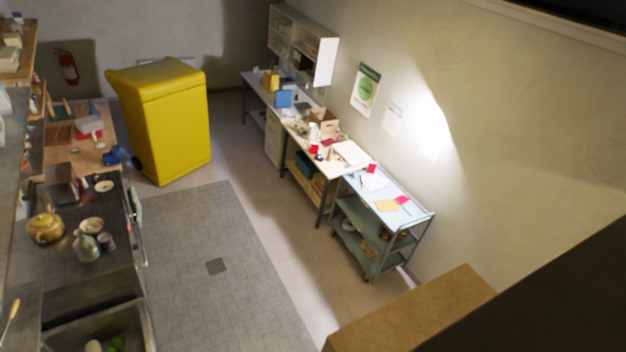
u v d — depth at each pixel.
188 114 3.874
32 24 2.990
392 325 1.159
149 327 1.924
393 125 3.255
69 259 1.866
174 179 4.175
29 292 1.501
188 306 2.955
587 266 0.392
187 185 4.152
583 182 1.974
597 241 0.429
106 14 4.661
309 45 3.983
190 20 5.236
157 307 2.910
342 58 3.743
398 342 1.115
